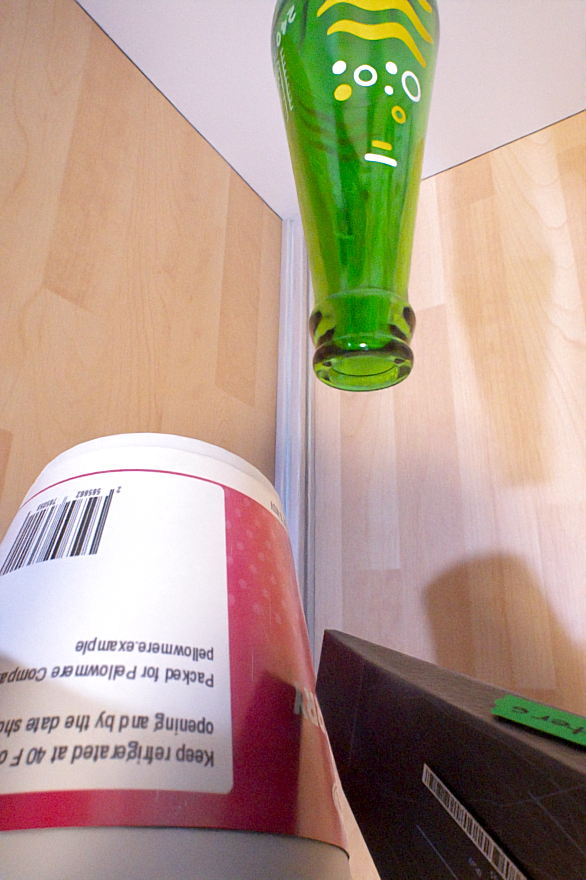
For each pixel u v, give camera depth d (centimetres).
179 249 33.0
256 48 31.4
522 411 31.6
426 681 5.8
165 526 8.5
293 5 16.9
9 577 8.1
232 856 5.8
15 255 23.8
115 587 7.5
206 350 33.6
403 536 33.4
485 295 34.9
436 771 5.3
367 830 6.4
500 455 31.6
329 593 34.9
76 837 5.4
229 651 7.4
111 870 5.3
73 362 25.4
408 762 5.7
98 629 7.1
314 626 34.8
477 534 31.0
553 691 27.0
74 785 5.7
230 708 6.9
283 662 8.0
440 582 31.4
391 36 15.9
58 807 5.6
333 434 38.1
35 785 5.7
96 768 5.9
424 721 5.5
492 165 37.3
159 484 9.1
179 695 6.7
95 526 8.4
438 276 37.1
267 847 6.1
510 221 35.4
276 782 6.6
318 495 37.4
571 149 34.5
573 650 27.0
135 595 7.5
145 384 29.0
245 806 6.2
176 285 32.3
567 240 33.0
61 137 27.0
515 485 30.7
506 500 30.7
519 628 28.6
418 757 5.5
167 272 31.8
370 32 15.7
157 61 32.2
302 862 6.3
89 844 5.4
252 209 40.7
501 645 28.8
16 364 23.0
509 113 35.0
